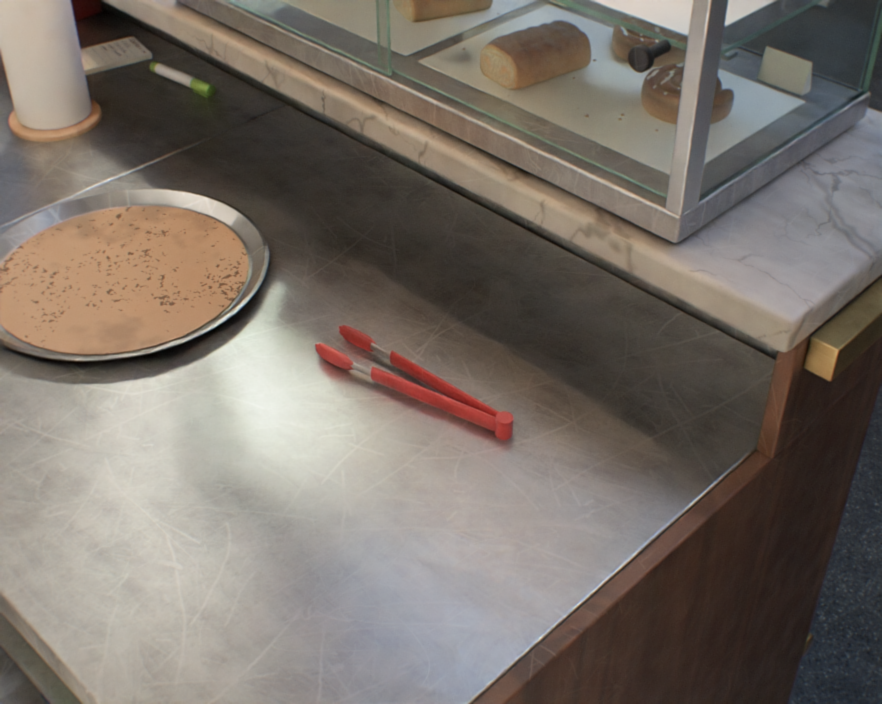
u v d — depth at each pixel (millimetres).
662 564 1085
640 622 1110
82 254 1450
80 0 1978
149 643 1006
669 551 1089
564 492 1146
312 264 1444
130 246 1464
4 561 1075
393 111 1370
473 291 1402
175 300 1378
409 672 984
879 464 2462
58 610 1032
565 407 1242
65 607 1035
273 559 1079
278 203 1552
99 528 1107
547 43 1324
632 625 1098
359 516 1120
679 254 1145
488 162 1280
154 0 1617
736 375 1284
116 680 977
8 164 1627
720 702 1437
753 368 1293
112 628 1018
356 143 1677
